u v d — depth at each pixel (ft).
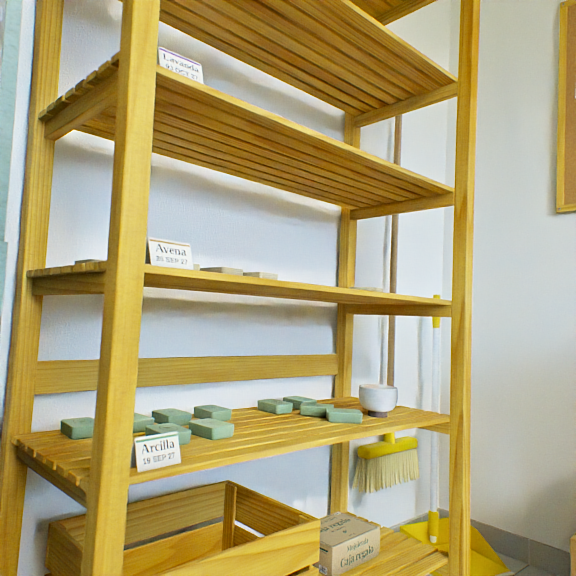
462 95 4.145
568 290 5.324
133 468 2.312
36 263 2.964
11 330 3.026
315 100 4.855
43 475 2.560
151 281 2.827
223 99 2.579
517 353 5.642
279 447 2.789
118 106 2.158
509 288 5.761
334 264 4.993
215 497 3.649
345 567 3.619
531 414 5.489
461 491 3.881
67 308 3.243
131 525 3.218
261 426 3.306
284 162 3.541
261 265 4.348
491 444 5.772
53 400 3.177
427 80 4.194
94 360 3.260
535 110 5.726
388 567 3.726
